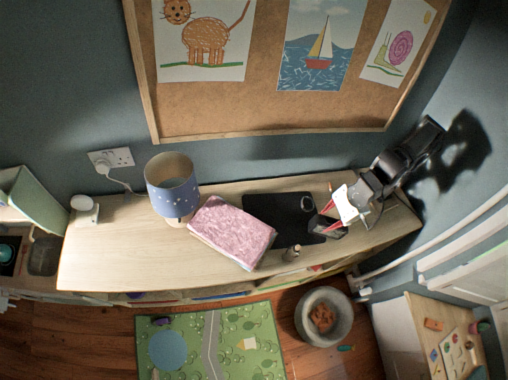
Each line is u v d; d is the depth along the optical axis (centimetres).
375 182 37.9
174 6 33.1
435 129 39.5
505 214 29.8
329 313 105.3
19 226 85.8
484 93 34.6
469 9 26.6
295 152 75.5
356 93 54.6
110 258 60.9
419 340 59.2
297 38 40.8
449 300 64.4
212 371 90.9
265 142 69.3
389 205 72.5
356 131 67.6
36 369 75.7
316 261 61.2
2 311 86.0
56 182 69.1
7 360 72.9
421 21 33.8
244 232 65.4
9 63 33.1
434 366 46.3
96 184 73.7
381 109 60.5
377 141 76.7
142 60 40.8
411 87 52.3
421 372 51.1
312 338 91.4
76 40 35.0
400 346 71.3
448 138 53.9
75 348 91.4
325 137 71.0
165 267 60.2
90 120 52.1
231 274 59.4
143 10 32.7
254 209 73.2
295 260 61.7
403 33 37.7
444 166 57.3
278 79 49.4
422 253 67.9
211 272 59.7
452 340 50.8
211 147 67.9
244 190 78.8
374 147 79.8
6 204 57.7
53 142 54.8
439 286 55.6
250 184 80.6
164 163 60.3
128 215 71.1
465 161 47.2
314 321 103.2
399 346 72.0
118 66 42.3
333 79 50.2
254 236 64.3
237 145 68.8
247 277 58.7
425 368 49.9
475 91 38.0
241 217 68.8
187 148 66.7
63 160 61.4
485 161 38.5
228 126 60.2
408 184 77.7
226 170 78.3
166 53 40.8
